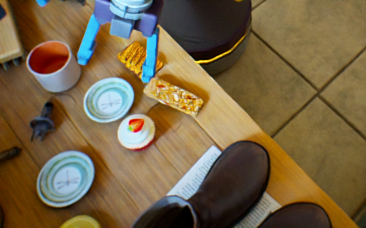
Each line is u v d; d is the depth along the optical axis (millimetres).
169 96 884
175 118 882
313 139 1809
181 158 837
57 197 774
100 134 854
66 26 991
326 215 751
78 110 879
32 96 891
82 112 877
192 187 803
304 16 2168
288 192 813
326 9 2202
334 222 789
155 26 702
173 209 671
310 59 2028
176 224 731
